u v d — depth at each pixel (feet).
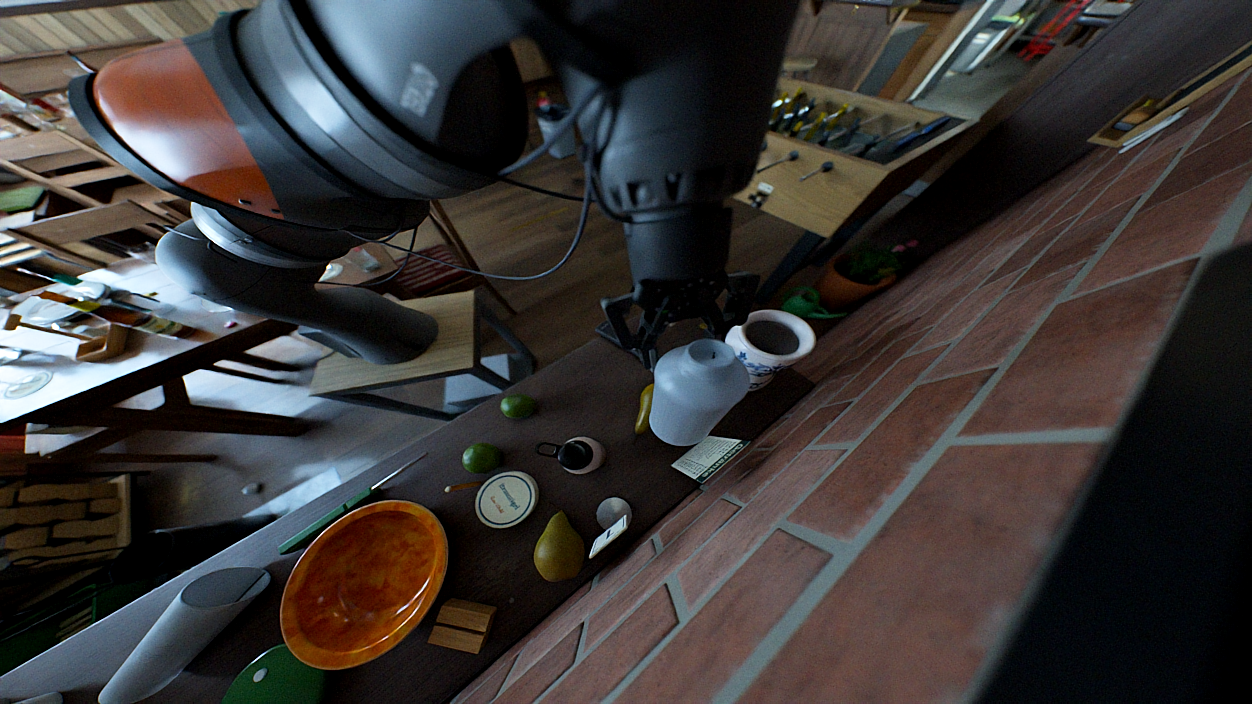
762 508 0.917
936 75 10.382
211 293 1.473
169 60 0.551
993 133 4.043
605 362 2.099
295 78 0.505
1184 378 0.203
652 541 1.337
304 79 0.499
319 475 4.204
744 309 0.792
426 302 2.961
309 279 1.751
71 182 5.182
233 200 0.776
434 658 1.280
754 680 0.444
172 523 3.922
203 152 0.633
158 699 1.233
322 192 0.747
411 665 1.270
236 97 0.559
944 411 0.737
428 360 2.571
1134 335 0.555
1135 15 2.935
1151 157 1.569
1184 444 0.170
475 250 6.969
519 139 0.687
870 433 0.887
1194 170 1.050
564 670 0.832
